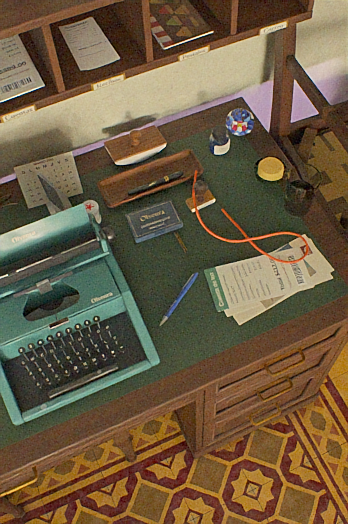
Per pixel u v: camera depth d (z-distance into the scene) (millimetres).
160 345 1182
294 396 1714
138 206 1348
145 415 1126
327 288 1235
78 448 1201
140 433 1848
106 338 1175
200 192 1287
